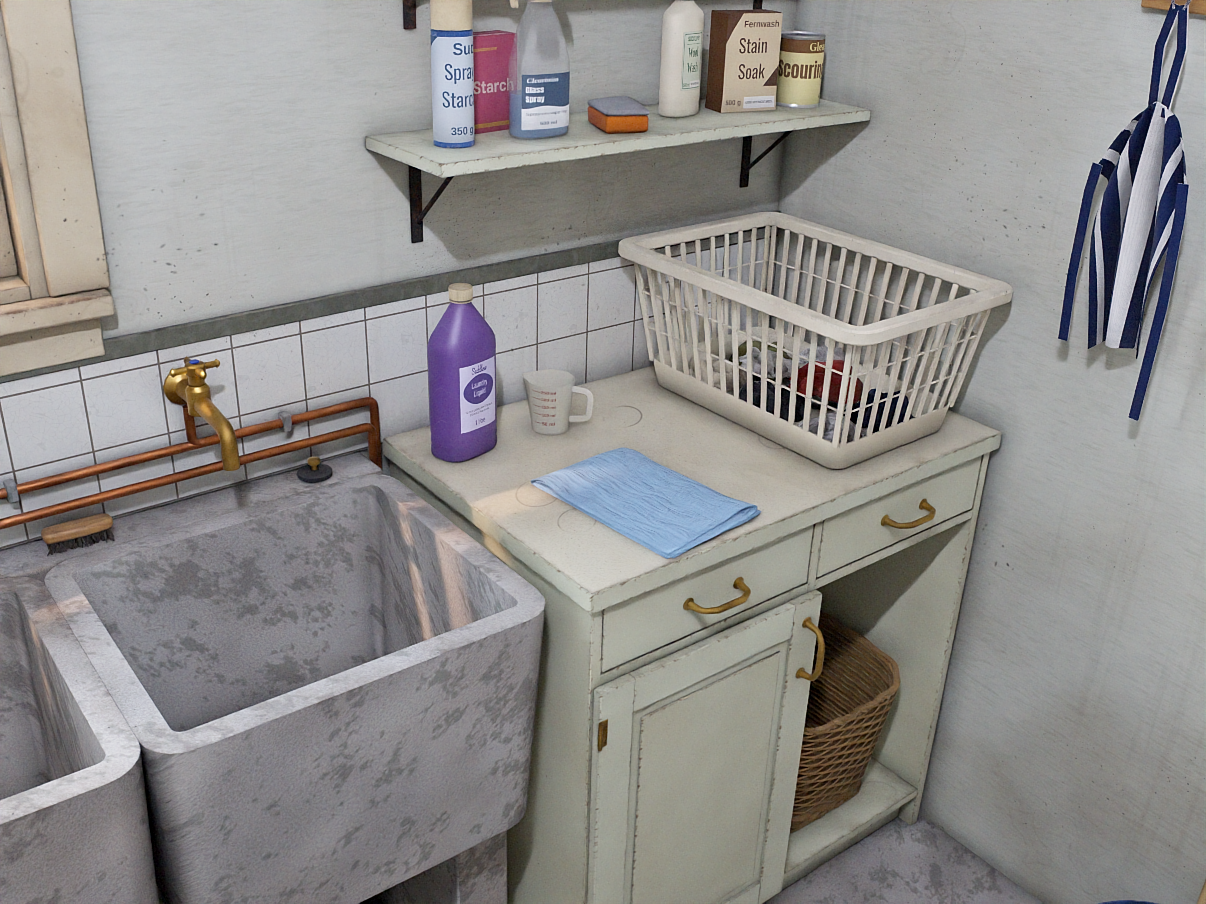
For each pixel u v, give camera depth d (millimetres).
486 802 1602
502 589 1567
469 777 1558
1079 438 1901
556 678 1669
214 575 1702
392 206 1798
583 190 2008
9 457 1572
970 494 2034
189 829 1313
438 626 1743
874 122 2073
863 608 2338
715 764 1825
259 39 1579
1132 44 1665
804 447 1877
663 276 1999
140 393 1653
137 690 1347
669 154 2094
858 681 2335
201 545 1675
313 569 1803
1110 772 2008
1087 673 1999
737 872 1990
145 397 1660
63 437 1608
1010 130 1861
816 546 1805
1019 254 1906
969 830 2311
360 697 1378
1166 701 1887
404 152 1643
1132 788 1979
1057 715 2071
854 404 1989
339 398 1856
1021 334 1941
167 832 1327
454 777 1540
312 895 1468
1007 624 2113
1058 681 2052
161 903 2014
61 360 1562
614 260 2097
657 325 2067
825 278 2155
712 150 2153
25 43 1390
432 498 1844
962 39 1888
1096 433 1873
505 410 2024
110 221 1548
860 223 2156
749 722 1840
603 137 1756
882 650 2324
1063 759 2083
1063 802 2106
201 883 1358
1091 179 1695
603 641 1584
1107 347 1820
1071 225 1818
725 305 2214
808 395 1822
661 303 2205
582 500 1725
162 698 1714
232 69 1572
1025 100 1826
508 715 1554
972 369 2038
